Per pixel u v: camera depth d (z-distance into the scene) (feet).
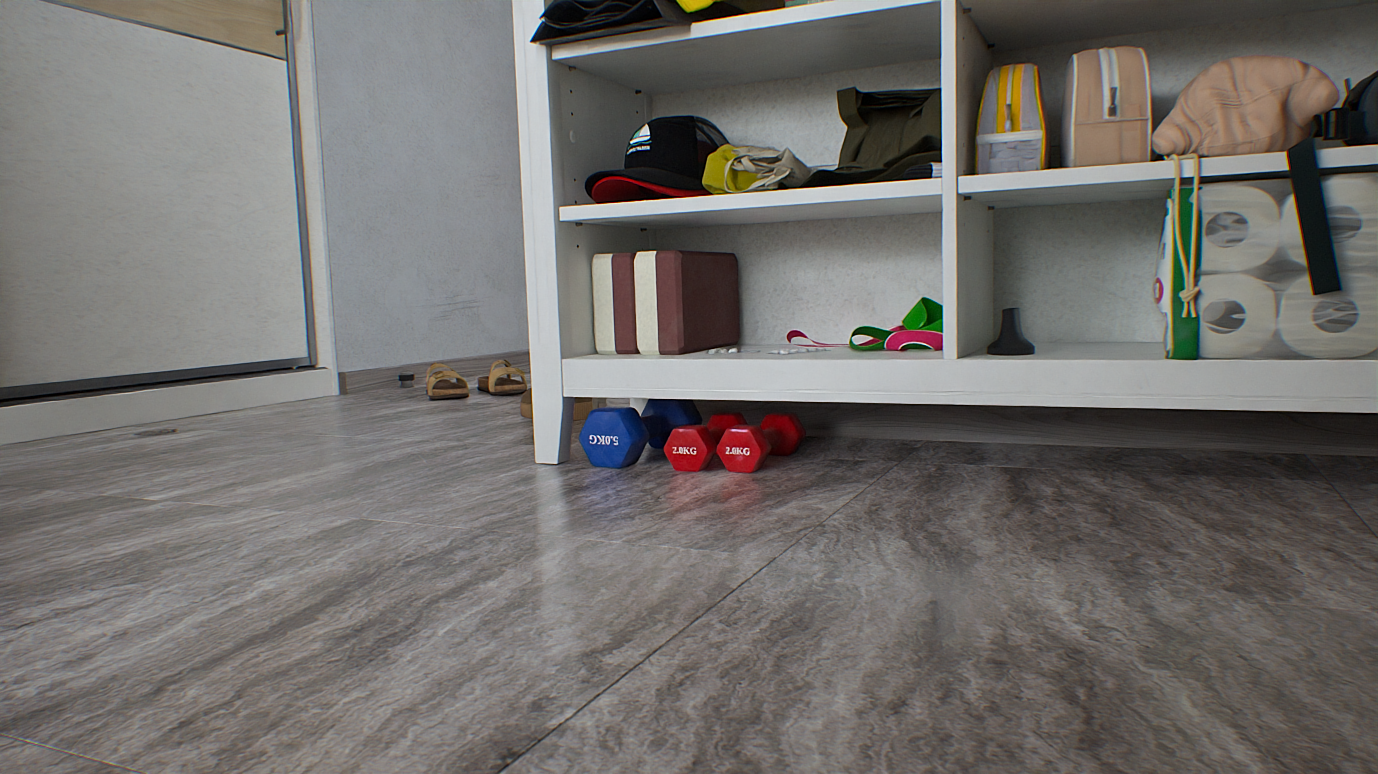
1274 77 3.366
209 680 2.140
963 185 3.749
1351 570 2.647
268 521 3.670
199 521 3.708
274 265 8.034
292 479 4.513
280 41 8.054
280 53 8.055
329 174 8.311
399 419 6.597
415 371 9.288
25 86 6.230
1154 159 4.042
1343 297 3.274
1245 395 3.399
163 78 7.104
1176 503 3.475
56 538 3.511
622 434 4.449
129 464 5.097
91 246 6.636
